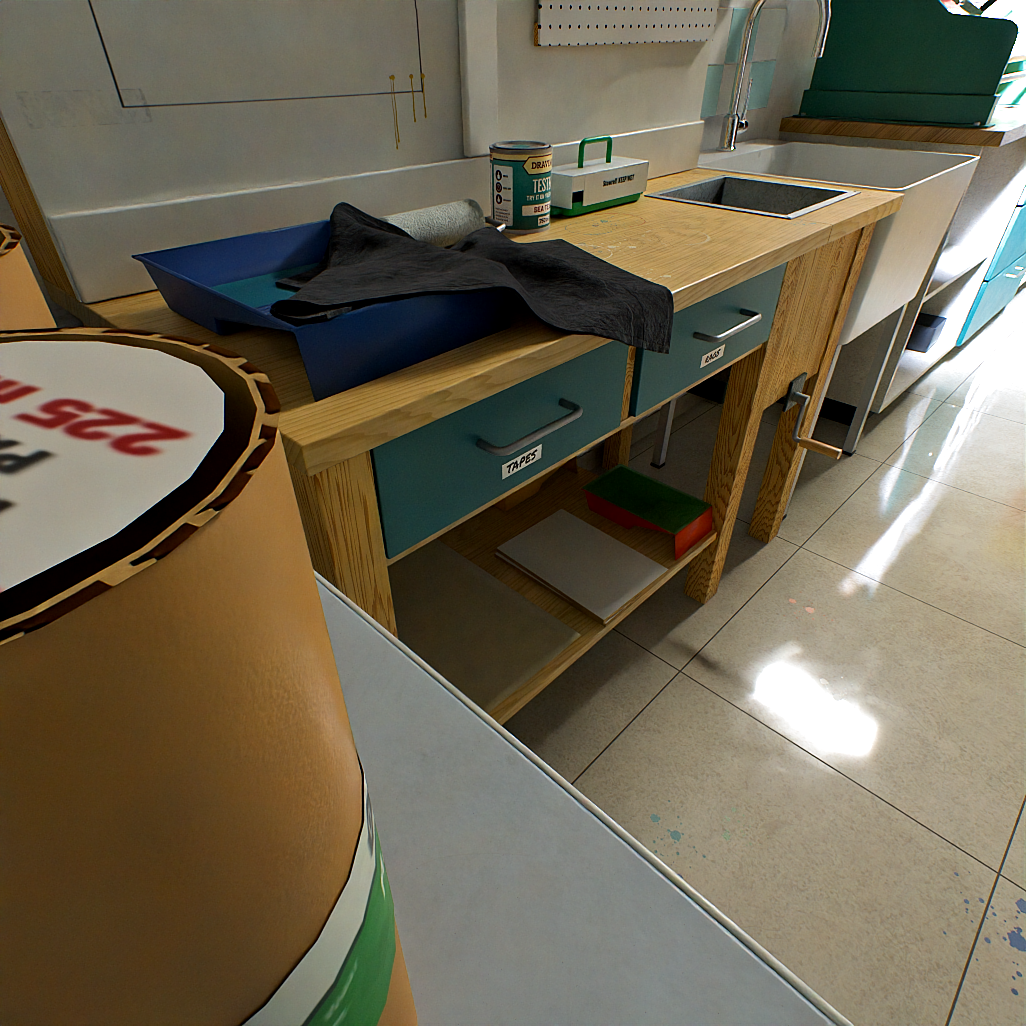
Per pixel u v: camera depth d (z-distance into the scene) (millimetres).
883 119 1917
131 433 80
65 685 59
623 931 241
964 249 2500
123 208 768
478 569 1366
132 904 77
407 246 766
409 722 312
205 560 68
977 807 1191
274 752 88
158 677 67
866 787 1218
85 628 59
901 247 1523
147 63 743
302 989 114
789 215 1160
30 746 60
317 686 100
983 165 2396
